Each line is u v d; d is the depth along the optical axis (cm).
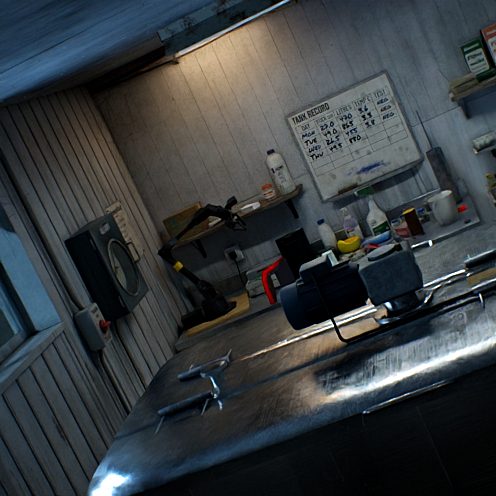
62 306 371.4
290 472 231.4
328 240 483.0
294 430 228.5
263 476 232.8
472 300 257.6
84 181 443.1
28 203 377.8
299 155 491.8
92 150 468.5
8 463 294.5
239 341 322.0
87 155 458.2
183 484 235.4
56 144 428.7
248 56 482.4
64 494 318.5
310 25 474.1
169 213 510.3
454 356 225.6
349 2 468.3
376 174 487.1
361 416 223.5
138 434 278.0
